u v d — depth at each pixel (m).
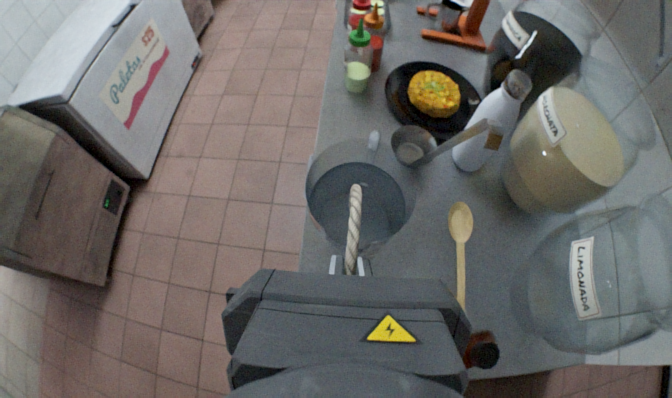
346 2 0.798
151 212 1.528
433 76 0.644
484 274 0.510
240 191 1.566
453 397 0.060
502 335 0.466
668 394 0.860
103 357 1.221
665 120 0.271
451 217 0.544
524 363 0.443
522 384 1.166
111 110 1.153
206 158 1.645
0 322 1.214
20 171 0.745
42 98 0.818
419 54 0.718
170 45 1.521
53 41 0.994
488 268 0.514
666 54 0.231
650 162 0.321
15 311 1.262
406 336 0.100
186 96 1.835
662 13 0.178
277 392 0.058
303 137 1.683
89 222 1.165
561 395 1.112
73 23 1.036
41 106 0.884
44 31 1.004
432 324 0.108
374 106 0.647
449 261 0.521
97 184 1.205
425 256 0.525
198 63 1.960
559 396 1.112
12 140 0.717
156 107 1.537
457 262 0.514
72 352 1.211
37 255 0.827
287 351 0.091
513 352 0.453
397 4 0.816
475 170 0.572
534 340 0.458
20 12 0.765
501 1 0.858
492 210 0.556
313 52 1.956
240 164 1.625
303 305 0.119
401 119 0.613
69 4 1.111
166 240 1.469
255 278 0.134
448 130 0.613
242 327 0.127
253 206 1.534
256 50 1.982
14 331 1.207
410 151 0.603
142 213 1.527
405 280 0.138
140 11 1.147
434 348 0.094
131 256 1.435
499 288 0.499
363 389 0.056
